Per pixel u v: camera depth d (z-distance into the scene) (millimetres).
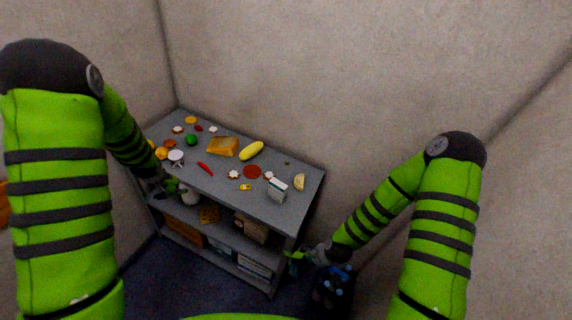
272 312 1486
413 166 503
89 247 298
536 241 496
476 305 576
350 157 1097
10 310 961
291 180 1109
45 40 294
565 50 610
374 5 715
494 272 565
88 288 293
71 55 301
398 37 740
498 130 782
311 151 1173
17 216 269
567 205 465
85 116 310
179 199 1398
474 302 585
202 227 1302
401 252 1117
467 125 812
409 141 932
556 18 583
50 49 286
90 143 312
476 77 720
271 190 991
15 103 272
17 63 269
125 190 1268
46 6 706
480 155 428
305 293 1591
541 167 560
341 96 935
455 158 432
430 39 710
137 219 1446
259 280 1508
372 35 765
